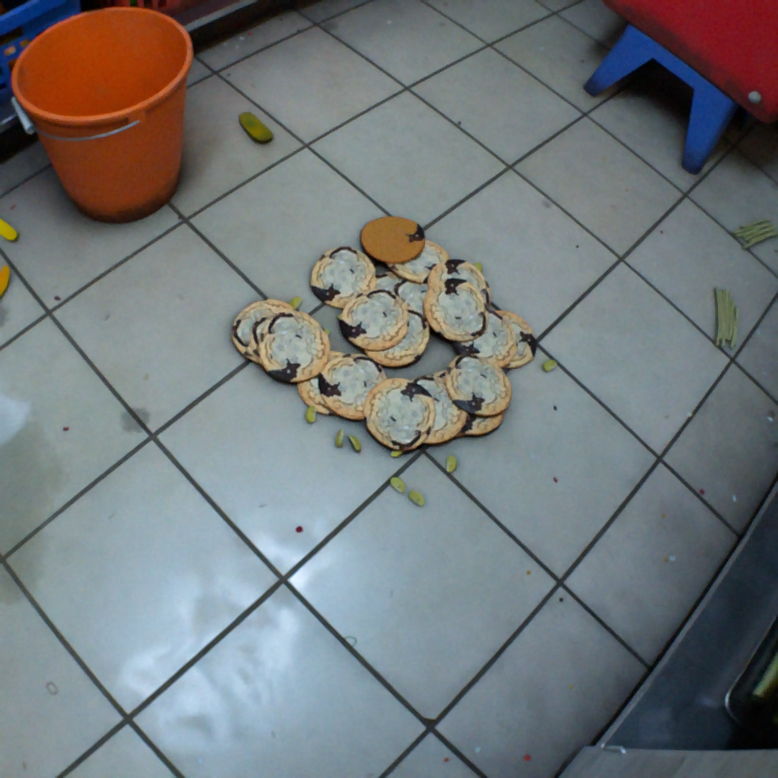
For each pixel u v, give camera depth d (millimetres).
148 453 1040
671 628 1036
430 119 1437
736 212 1473
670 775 590
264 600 974
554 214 1370
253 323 1135
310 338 1123
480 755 918
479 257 1291
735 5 1159
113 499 1001
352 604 989
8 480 985
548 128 1484
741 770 494
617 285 1315
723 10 1188
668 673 885
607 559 1073
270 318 1133
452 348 1197
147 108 961
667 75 1669
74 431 1036
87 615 923
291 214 1272
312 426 1099
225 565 986
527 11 1690
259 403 1102
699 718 861
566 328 1252
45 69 1047
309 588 990
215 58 1436
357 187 1324
